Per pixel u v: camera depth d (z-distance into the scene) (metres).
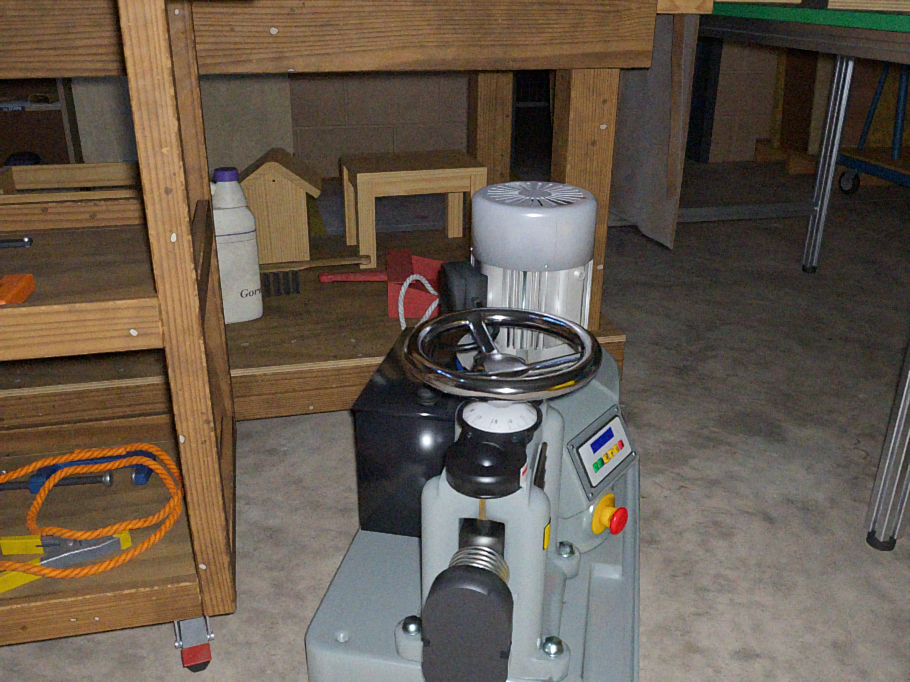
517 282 1.053
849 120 3.521
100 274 0.987
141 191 1.718
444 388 0.811
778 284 2.391
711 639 1.099
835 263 2.577
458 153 2.086
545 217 1.016
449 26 1.305
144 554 1.053
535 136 4.575
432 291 1.700
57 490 1.181
